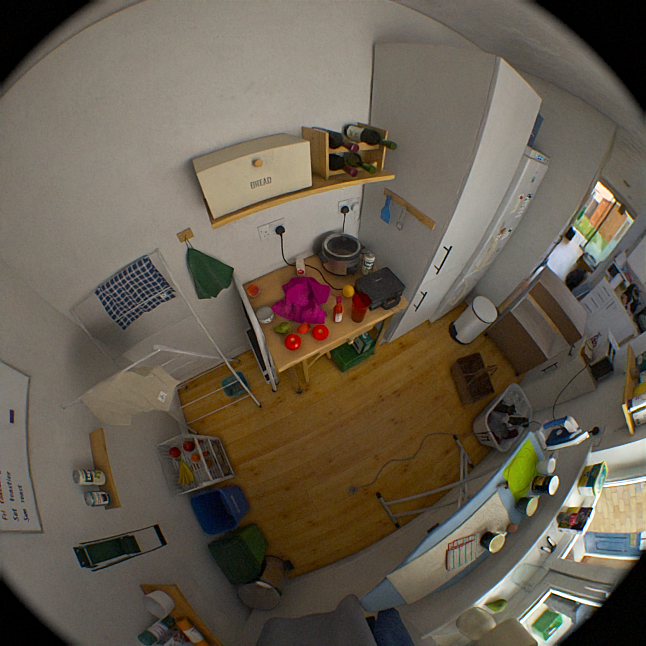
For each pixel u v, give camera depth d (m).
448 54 0.226
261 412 1.642
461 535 0.486
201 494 1.038
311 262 1.345
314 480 1.381
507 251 1.332
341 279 1.268
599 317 1.372
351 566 0.928
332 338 1.089
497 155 0.466
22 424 0.262
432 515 1.079
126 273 0.764
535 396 1.203
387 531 1.141
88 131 0.265
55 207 0.362
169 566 0.508
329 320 1.139
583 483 0.300
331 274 1.290
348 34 0.320
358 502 1.280
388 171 0.849
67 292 0.630
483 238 1.037
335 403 1.657
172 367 1.552
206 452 1.295
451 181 0.599
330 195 1.054
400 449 1.450
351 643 0.189
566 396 0.891
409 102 0.501
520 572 0.226
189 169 0.626
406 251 1.050
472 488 1.062
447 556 0.445
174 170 0.595
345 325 1.121
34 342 0.441
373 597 0.399
